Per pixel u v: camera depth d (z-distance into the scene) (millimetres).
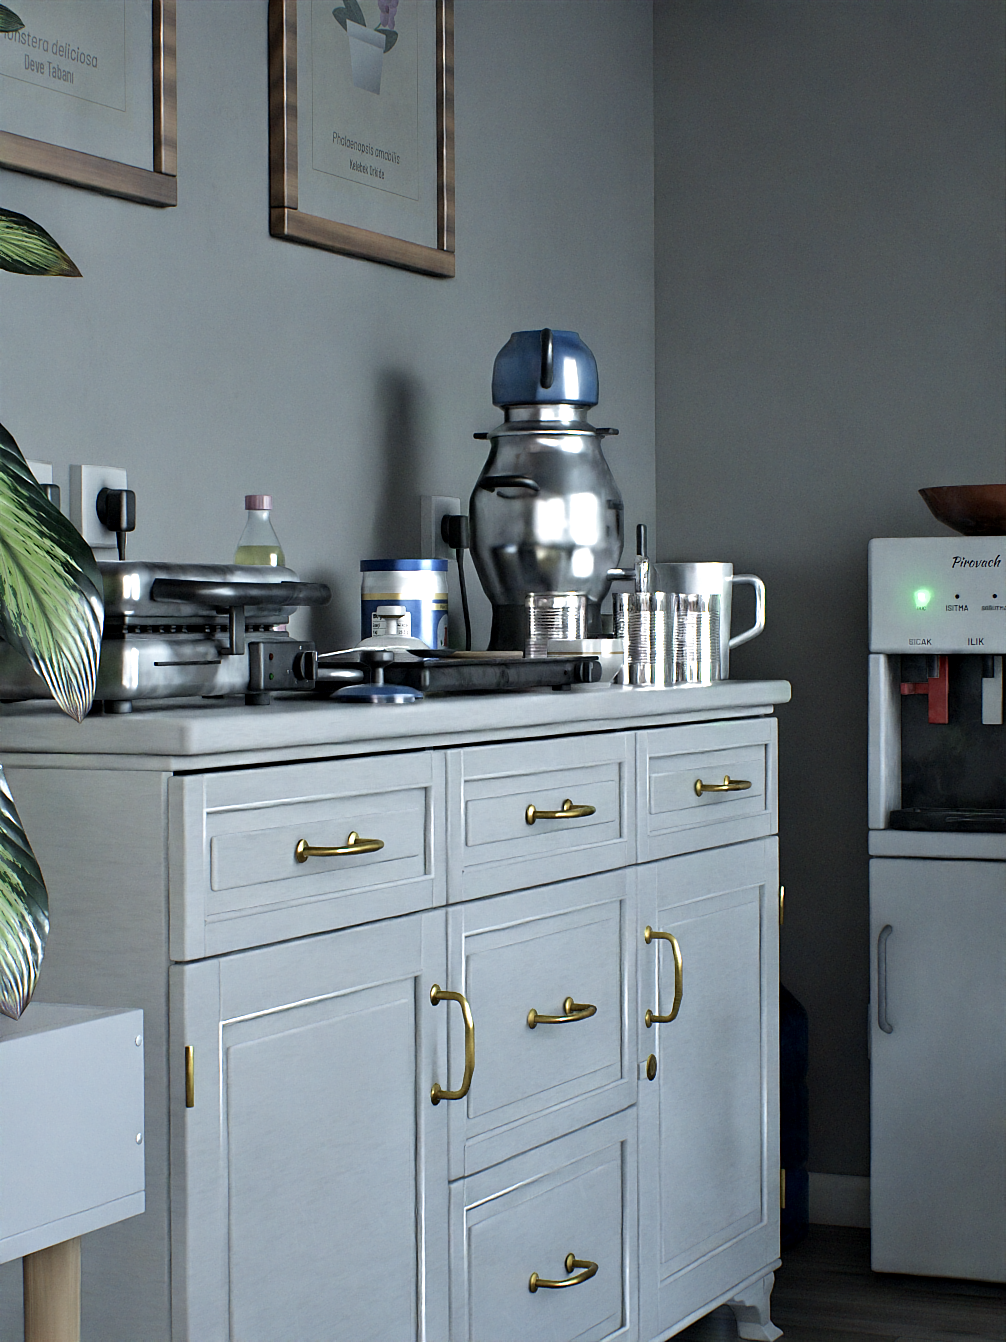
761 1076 3550
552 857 2932
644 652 3316
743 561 4322
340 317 3423
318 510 3372
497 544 3393
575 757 2988
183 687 2415
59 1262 1949
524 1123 2866
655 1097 3202
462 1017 2732
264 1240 2381
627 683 3323
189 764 2277
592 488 3394
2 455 2060
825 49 4252
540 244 3974
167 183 3012
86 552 2050
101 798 2287
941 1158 3820
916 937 3830
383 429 3528
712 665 3472
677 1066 3272
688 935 3305
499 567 3402
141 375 3007
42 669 1975
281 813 2418
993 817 3781
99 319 2932
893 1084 3847
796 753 4292
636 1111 3148
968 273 4165
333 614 3407
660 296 4372
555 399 3400
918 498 4204
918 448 4202
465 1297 2738
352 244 3402
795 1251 4086
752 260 4307
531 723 2851
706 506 4346
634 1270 3144
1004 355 4145
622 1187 3127
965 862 3801
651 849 3189
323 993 2472
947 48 4173
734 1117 3451
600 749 3051
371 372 3498
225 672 2478
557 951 2951
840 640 4259
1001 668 3859
